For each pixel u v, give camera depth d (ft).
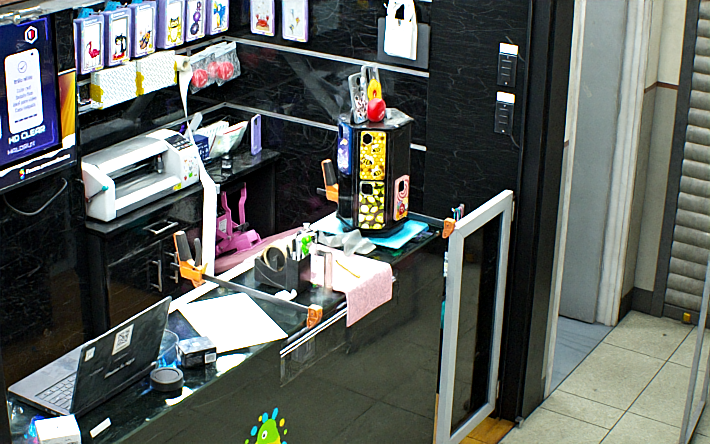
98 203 13.849
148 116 15.297
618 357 16.646
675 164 16.867
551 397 15.670
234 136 15.923
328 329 11.801
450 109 14.374
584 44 16.290
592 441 14.645
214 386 9.888
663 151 16.923
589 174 16.865
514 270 14.380
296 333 10.958
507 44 13.632
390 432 12.846
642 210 17.380
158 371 9.753
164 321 9.664
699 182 16.790
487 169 14.313
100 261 13.838
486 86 13.973
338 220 12.904
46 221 13.221
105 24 14.048
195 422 9.777
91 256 13.909
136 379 9.730
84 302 14.038
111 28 14.063
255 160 15.893
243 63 16.128
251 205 16.730
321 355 11.309
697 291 17.297
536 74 13.440
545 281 14.600
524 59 13.558
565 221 14.717
